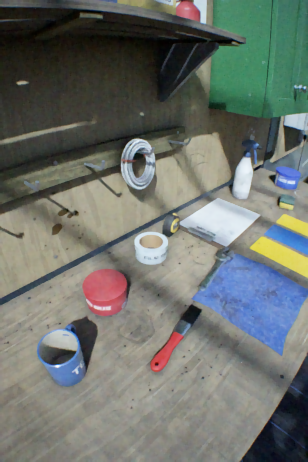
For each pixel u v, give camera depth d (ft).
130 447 1.190
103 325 1.936
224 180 4.060
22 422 1.261
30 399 1.400
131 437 1.242
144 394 1.478
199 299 2.153
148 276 2.404
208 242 2.837
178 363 1.664
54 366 1.329
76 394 1.461
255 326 1.893
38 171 1.797
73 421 1.307
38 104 1.653
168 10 1.340
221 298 2.158
